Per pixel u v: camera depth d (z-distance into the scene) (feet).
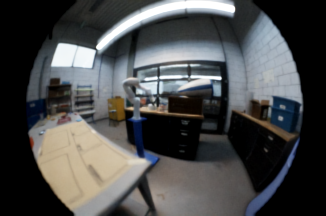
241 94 5.809
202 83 3.472
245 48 3.727
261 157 1.215
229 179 2.020
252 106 3.037
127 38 10.227
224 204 0.822
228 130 6.204
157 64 8.725
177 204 1.493
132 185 0.548
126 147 5.317
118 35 9.421
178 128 4.177
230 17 2.856
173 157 4.603
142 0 2.960
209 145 5.591
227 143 5.331
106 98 11.748
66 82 4.097
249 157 2.144
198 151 5.030
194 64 7.250
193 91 3.757
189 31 6.644
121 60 11.158
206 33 5.933
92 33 5.223
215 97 6.945
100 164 0.680
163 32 7.846
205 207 1.067
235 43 4.738
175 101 4.162
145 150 5.255
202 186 2.205
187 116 3.853
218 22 4.644
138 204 1.130
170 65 8.188
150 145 5.072
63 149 0.491
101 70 9.776
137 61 9.921
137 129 3.630
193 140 3.944
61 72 3.293
